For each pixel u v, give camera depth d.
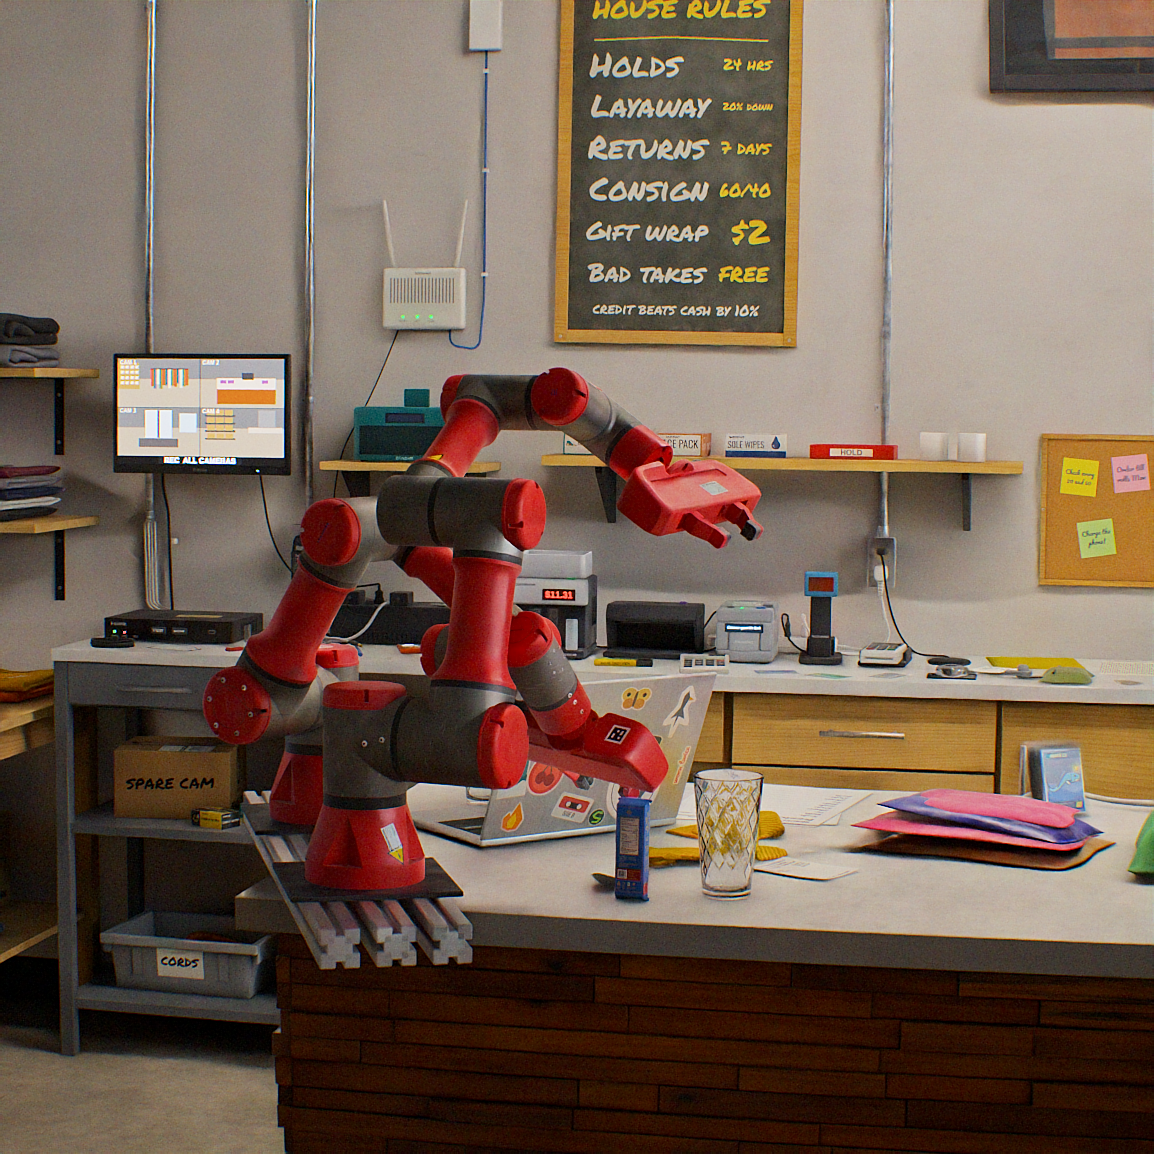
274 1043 2.620
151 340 5.345
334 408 5.291
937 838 2.902
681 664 4.717
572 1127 2.557
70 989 5.041
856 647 5.094
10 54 5.391
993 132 4.961
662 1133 2.535
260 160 5.287
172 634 5.119
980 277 4.988
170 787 5.088
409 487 2.482
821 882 2.706
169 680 4.944
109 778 5.462
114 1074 4.926
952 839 2.895
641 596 5.181
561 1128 2.551
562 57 5.114
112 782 5.461
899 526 5.058
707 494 2.624
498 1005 2.565
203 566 5.379
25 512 5.224
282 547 5.338
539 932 2.529
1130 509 4.947
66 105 5.371
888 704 4.611
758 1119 2.515
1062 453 4.968
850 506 5.076
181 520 5.382
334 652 2.805
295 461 5.318
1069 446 4.964
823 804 3.207
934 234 5.001
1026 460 4.995
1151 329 4.923
